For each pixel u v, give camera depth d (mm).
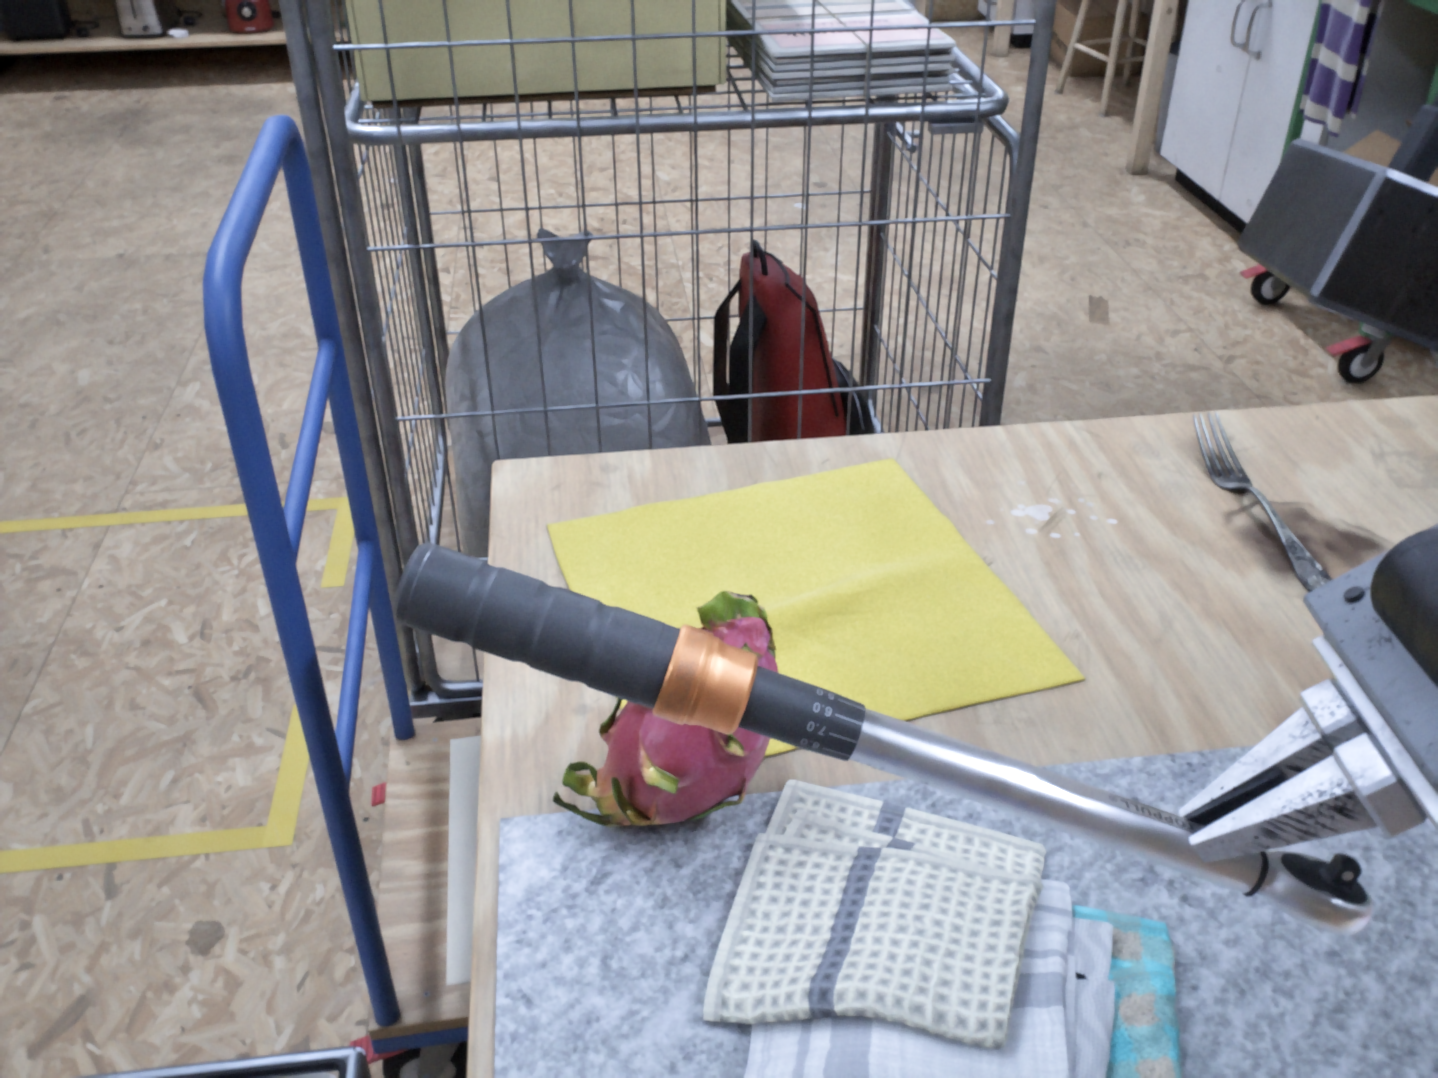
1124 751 689
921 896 574
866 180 3955
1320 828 360
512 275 3374
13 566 2315
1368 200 285
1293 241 315
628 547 846
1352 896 381
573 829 644
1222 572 821
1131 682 735
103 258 3486
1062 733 701
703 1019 552
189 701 2015
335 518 2437
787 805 651
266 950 1629
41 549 2359
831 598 783
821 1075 506
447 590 371
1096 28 4787
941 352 2992
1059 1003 526
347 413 1428
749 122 1411
